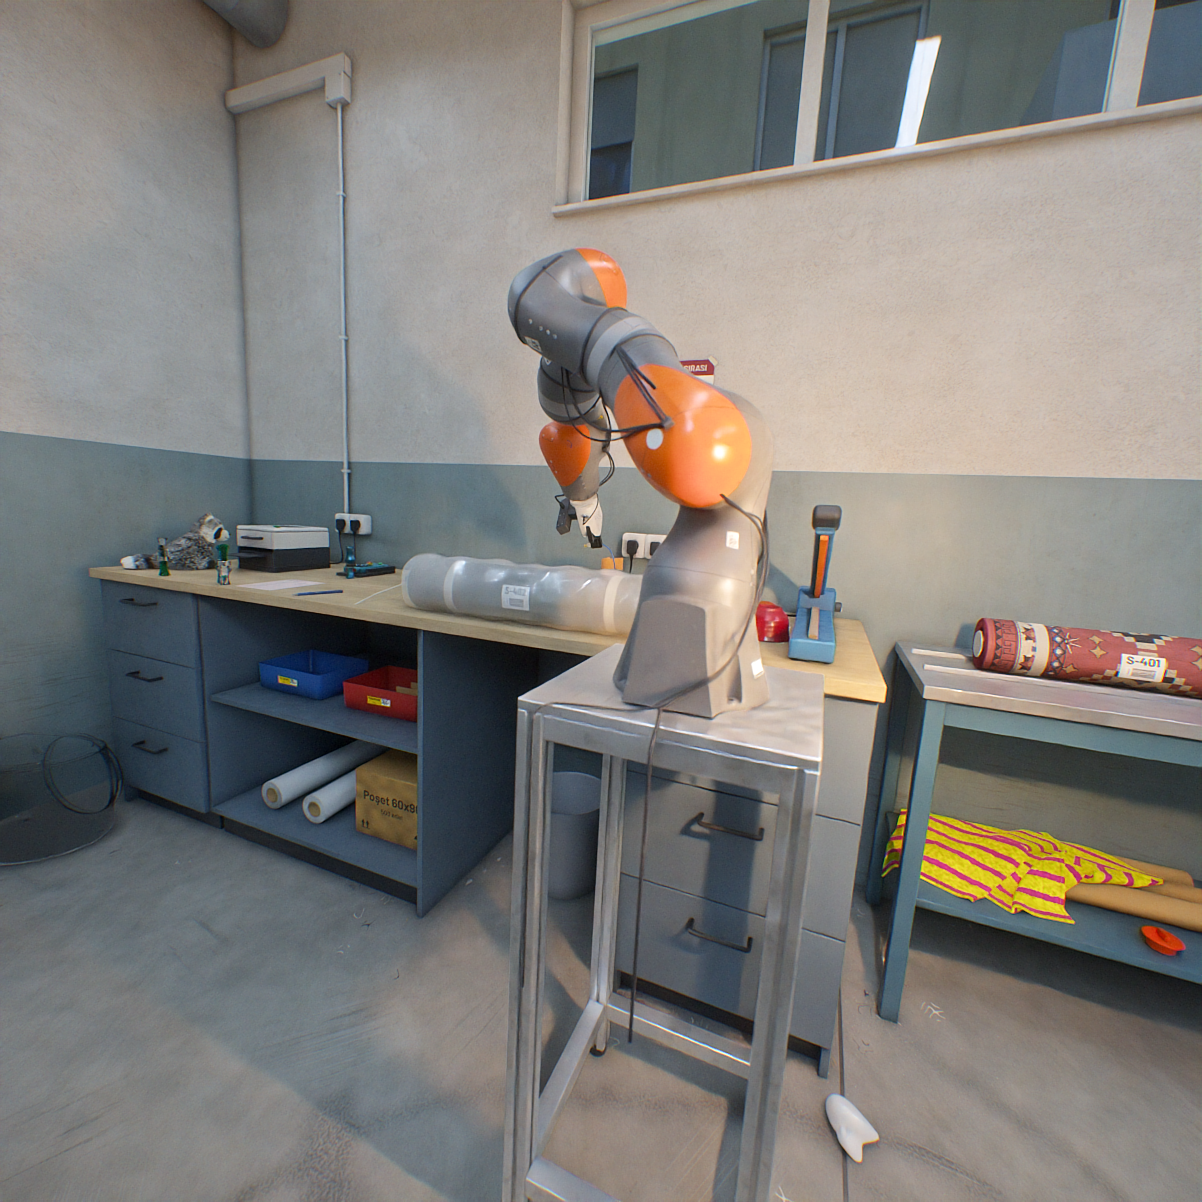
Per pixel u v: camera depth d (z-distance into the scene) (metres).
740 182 1.650
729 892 1.190
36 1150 0.978
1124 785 1.497
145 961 1.381
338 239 2.259
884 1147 1.056
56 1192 0.922
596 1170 0.994
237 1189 0.939
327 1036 1.214
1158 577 1.417
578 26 1.888
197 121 2.257
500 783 1.912
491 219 1.994
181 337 2.286
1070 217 1.396
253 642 1.956
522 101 1.897
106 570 1.871
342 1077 1.130
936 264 1.513
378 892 1.668
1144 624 1.440
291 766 2.159
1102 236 1.378
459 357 2.113
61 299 1.925
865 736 1.048
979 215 1.465
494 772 1.866
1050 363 1.447
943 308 1.519
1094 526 1.454
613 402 0.816
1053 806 1.565
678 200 1.745
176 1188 0.936
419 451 2.237
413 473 2.261
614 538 1.965
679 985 1.264
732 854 1.177
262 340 2.485
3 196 1.769
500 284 2.011
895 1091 1.162
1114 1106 1.155
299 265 2.353
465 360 2.105
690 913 1.231
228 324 2.455
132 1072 1.117
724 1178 0.992
